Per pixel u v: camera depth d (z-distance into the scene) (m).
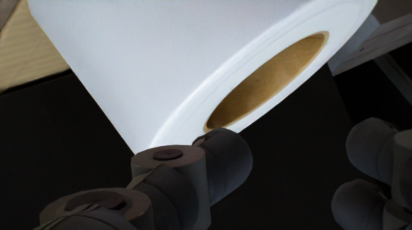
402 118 1.155
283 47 0.370
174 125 0.363
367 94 1.145
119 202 0.156
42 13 0.399
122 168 0.527
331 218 0.669
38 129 0.489
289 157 0.652
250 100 0.450
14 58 0.457
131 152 0.536
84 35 0.376
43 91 0.499
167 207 0.170
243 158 0.207
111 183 0.517
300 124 0.675
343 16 0.397
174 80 0.348
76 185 0.497
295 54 0.443
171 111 0.352
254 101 0.450
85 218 0.136
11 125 0.476
